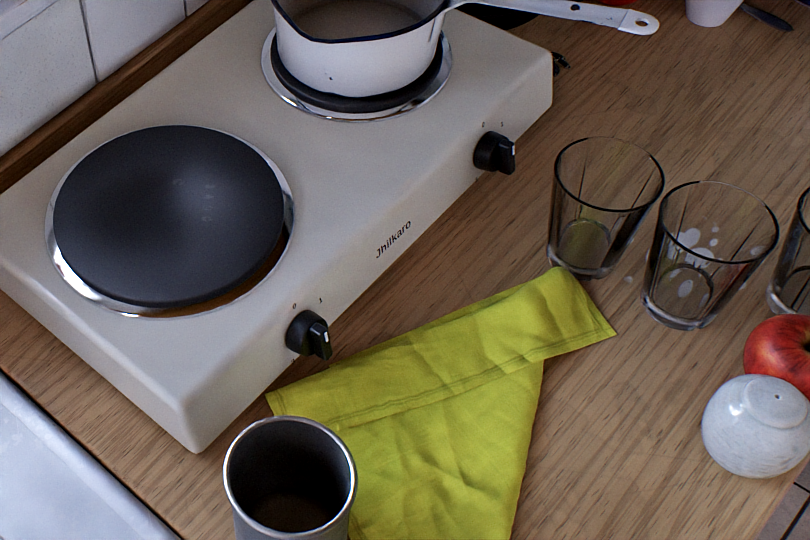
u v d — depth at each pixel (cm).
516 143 88.9
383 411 73.6
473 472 69.6
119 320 74.1
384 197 78.1
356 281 78.0
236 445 62.8
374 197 78.3
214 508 71.1
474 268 81.1
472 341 75.9
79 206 80.5
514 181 86.2
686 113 88.5
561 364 74.5
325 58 81.2
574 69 93.8
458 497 68.8
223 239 76.3
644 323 75.8
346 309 80.2
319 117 84.6
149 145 83.8
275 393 74.6
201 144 83.1
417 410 73.5
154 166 82.2
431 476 70.1
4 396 79.4
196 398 69.6
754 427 63.0
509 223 83.5
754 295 76.0
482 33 88.5
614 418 71.3
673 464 68.5
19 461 75.6
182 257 75.7
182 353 71.5
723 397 65.1
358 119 83.5
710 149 85.5
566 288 77.0
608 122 89.0
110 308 74.6
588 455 69.8
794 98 87.8
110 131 87.1
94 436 76.1
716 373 72.4
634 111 89.4
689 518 66.1
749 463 64.2
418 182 79.1
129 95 90.2
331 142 82.6
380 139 82.1
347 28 89.5
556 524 67.0
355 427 73.4
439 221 84.6
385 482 70.4
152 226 78.3
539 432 71.4
